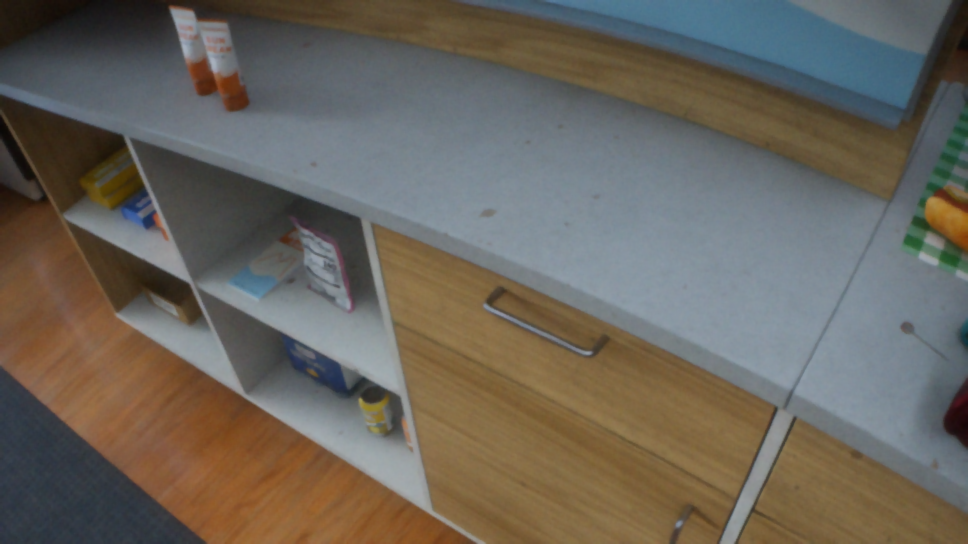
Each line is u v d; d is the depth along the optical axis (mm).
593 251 720
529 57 918
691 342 651
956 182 771
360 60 1002
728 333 651
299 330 1269
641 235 730
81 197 1605
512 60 939
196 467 1720
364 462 1555
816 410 609
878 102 662
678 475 872
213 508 1655
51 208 2440
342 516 1617
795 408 624
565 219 750
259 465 1708
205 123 941
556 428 967
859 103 660
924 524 653
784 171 786
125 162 1532
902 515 666
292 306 1304
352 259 1360
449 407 1110
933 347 630
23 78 1144
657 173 789
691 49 730
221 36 856
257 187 1380
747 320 658
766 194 762
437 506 1443
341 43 1045
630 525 1032
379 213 794
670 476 884
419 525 1591
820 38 652
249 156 875
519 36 899
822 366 624
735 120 807
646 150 816
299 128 901
